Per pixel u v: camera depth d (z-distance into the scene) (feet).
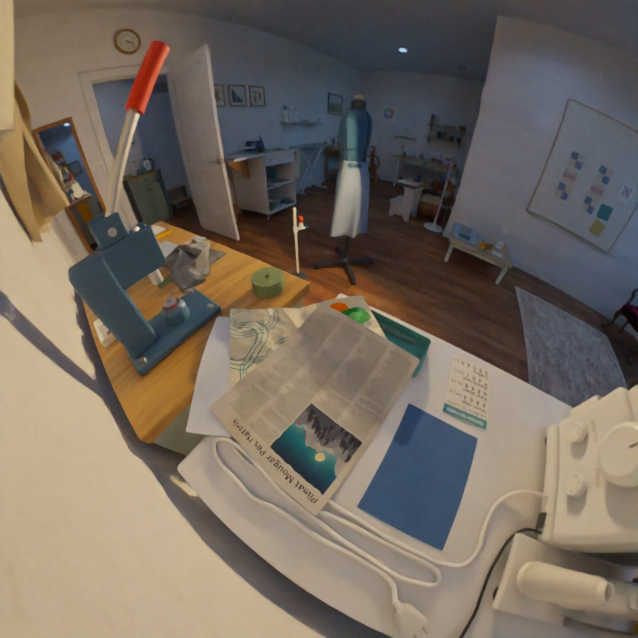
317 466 0.807
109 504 0.368
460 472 0.752
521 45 2.626
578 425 0.557
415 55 7.218
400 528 0.621
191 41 4.027
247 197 9.087
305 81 8.881
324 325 1.296
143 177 8.192
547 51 2.262
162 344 1.103
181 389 0.974
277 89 8.013
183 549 0.449
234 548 0.678
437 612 0.358
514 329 4.886
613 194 3.331
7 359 0.321
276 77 7.535
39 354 0.520
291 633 0.314
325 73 9.486
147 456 0.848
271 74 7.247
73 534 0.193
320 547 0.586
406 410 0.988
